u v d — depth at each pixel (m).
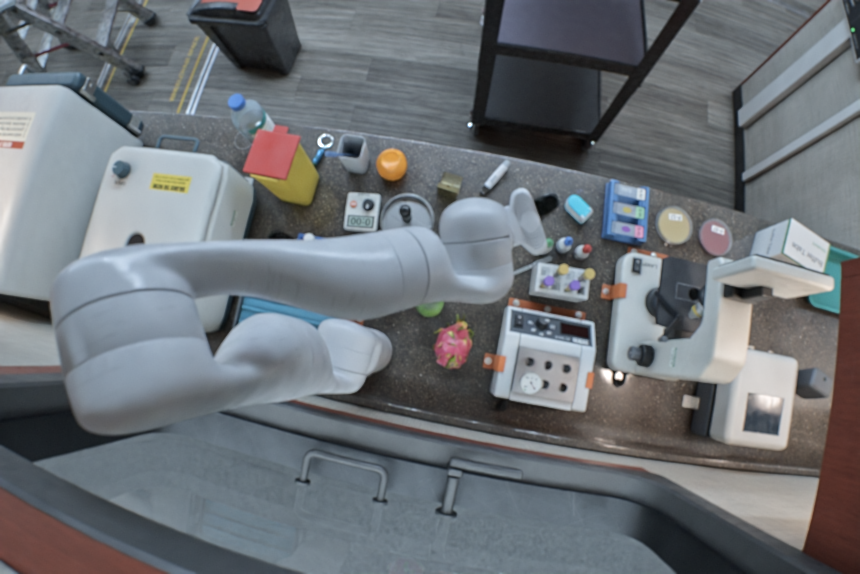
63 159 0.769
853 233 1.089
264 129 0.906
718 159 1.873
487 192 0.975
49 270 0.791
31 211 0.716
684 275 0.733
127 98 2.094
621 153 1.900
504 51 1.296
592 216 0.955
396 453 0.654
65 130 0.755
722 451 0.866
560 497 0.620
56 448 0.424
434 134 1.956
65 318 0.207
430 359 0.931
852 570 0.254
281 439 0.653
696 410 0.861
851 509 0.279
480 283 0.397
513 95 1.757
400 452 0.654
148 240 0.788
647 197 0.921
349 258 0.314
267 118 0.906
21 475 0.212
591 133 1.698
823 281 0.464
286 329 0.401
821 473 0.329
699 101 1.918
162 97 2.077
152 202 0.799
